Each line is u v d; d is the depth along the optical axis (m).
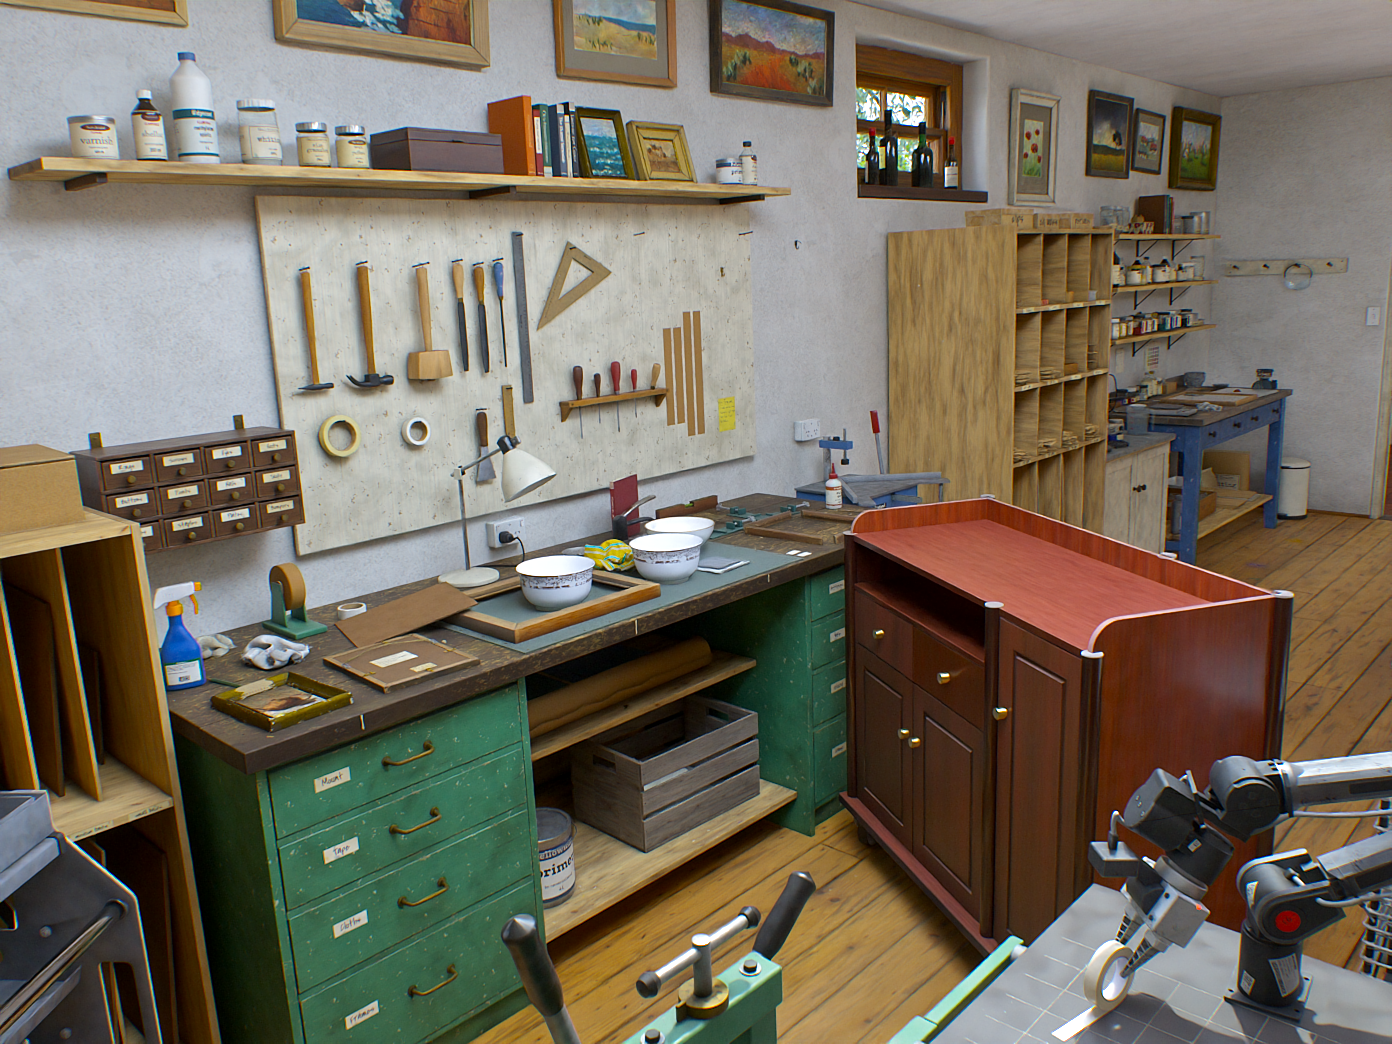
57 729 2.205
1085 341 4.850
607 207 3.489
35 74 2.330
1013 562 2.794
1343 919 2.875
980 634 2.707
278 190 2.747
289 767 2.112
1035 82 5.460
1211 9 4.703
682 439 3.861
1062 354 4.697
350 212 2.857
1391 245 6.806
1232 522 7.218
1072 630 2.260
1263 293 7.360
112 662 2.305
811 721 3.358
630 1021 2.610
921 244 4.546
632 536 3.579
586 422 3.530
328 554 2.964
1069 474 5.015
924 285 4.572
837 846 3.370
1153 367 6.966
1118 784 2.197
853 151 4.441
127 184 2.489
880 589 3.125
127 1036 2.484
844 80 4.347
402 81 2.960
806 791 3.406
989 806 2.535
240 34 2.634
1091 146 5.919
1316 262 7.088
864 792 3.271
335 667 2.430
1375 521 7.076
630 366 3.641
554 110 3.117
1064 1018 1.267
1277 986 1.253
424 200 3.011
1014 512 3.132
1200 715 2.221
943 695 2.726
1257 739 2.276
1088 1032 1.242
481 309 3.157
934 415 4.654
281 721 2.107
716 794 3.279
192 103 2.438
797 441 4.397
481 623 2.621
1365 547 6.468
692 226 3.775
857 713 3.263
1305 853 1.277
